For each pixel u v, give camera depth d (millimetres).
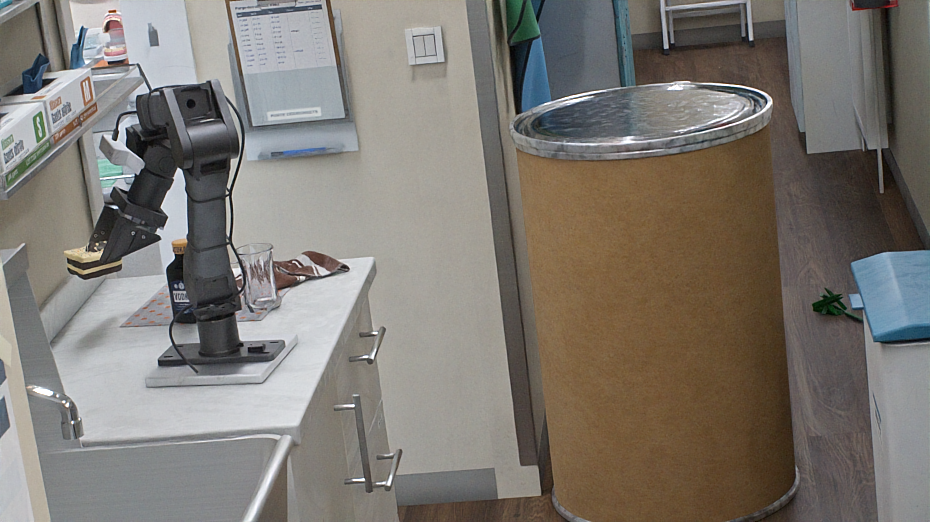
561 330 4528
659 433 4479
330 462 3223
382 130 4631
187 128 2985
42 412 2898
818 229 6724
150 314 3500
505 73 4894
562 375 4571
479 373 4783
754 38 9983
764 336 4516
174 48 4599
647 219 4339
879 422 3753
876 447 3898
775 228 4549
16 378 1312
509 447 4831
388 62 4584
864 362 5476
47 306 3413
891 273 3788
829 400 5238
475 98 4590
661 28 10011
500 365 4772
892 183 7162
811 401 5246
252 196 4705
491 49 4587
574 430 4589
